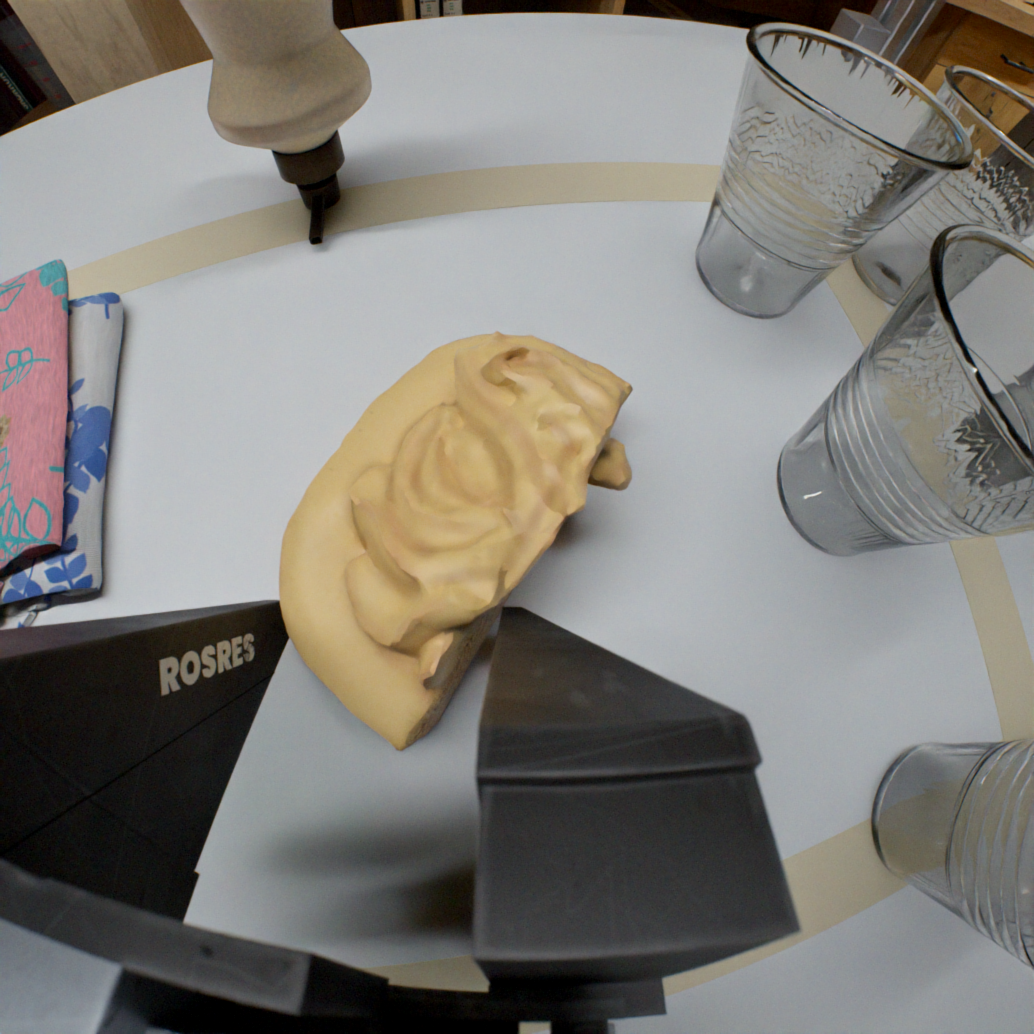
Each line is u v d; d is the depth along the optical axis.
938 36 0.728
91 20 0.251
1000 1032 0.102
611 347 0.180
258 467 0.162
